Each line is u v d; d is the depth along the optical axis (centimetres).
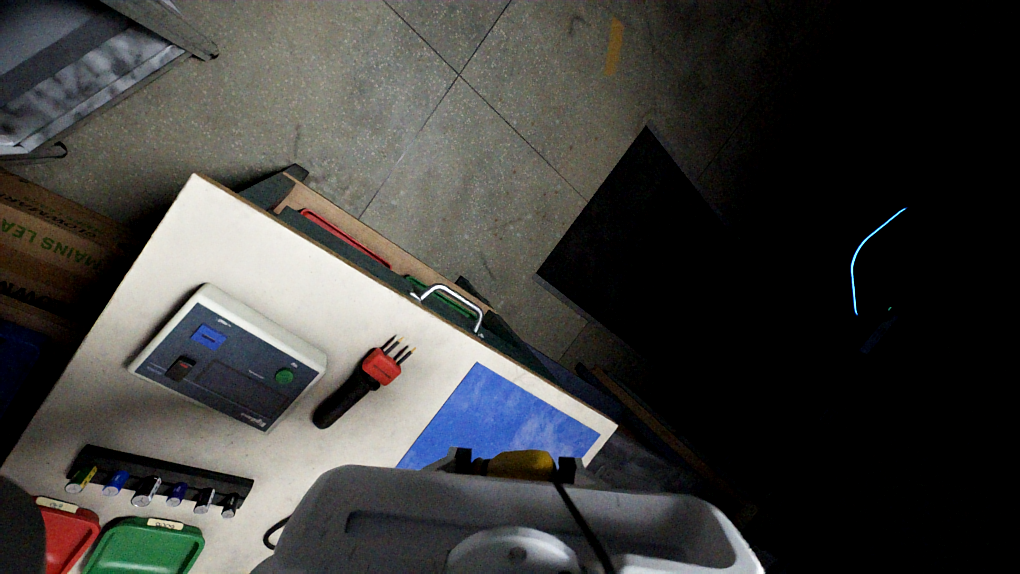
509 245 135.6
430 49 108.0
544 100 123.3
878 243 171.4
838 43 155.6
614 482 79.9
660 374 183.6
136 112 91.7
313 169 107.9
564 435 61.7
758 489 135.8
